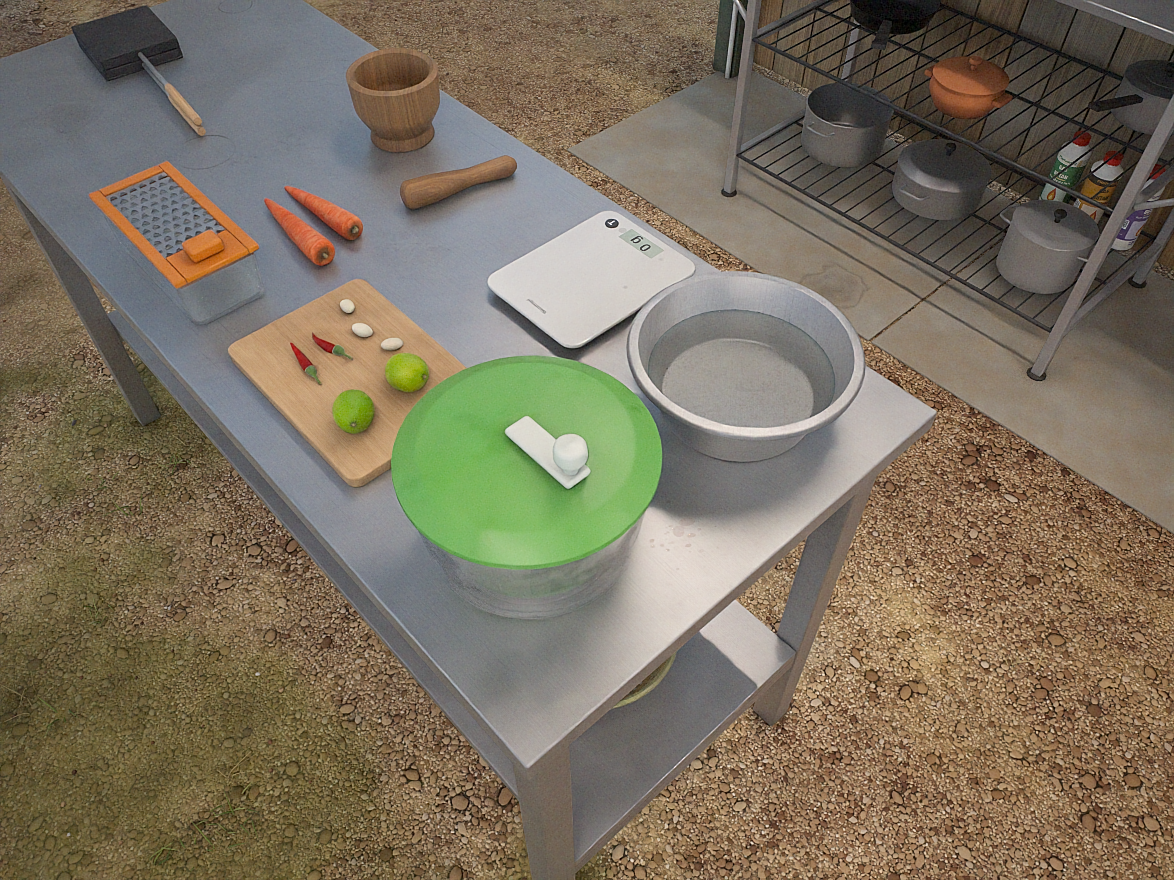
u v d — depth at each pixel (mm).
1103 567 1944
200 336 1188
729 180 2716
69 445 2168
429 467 858
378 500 1023
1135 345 2350
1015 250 2229
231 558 1969
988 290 2484
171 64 1617
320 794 1655
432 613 934
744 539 988
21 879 1568
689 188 2778
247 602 1902
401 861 1583
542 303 1196
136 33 1612
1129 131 2391
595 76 3195
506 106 3078
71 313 2453
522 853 1590
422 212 1349
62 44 1663
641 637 916
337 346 1139
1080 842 1597
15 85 1576
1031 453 2138
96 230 1326
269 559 1967
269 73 1597
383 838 1607
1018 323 2403
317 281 1254
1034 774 1671
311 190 1384
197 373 1147
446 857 1587
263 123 1498
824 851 1590
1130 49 2288
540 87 3152
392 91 1353
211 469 2121
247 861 1584
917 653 1822
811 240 2620
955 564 1950
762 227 2658
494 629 923
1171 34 1674
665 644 911
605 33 3384
